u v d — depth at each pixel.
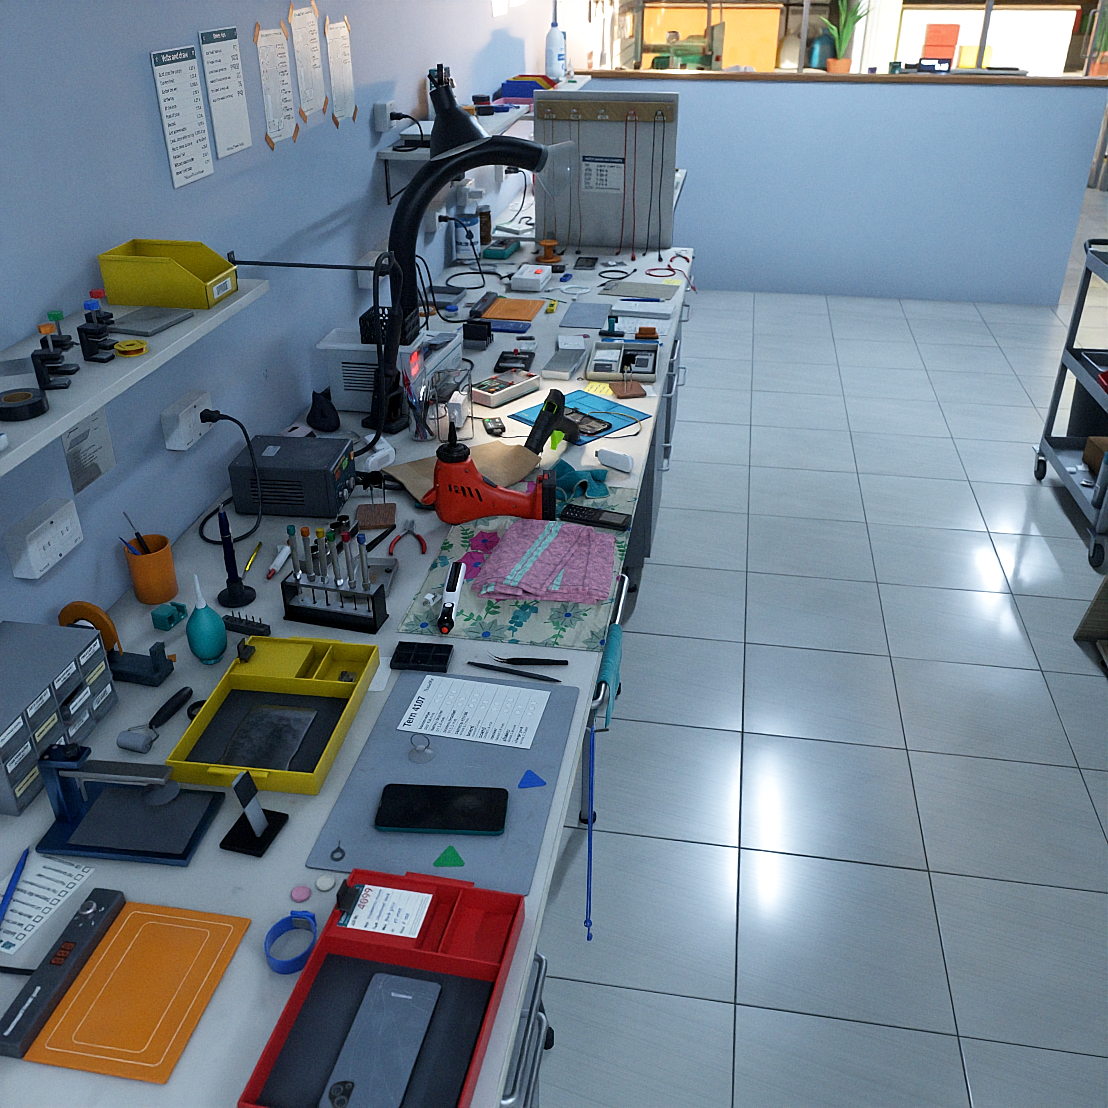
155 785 1.261
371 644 1.650
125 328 1.491
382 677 1.574
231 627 1.678
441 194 3.479
